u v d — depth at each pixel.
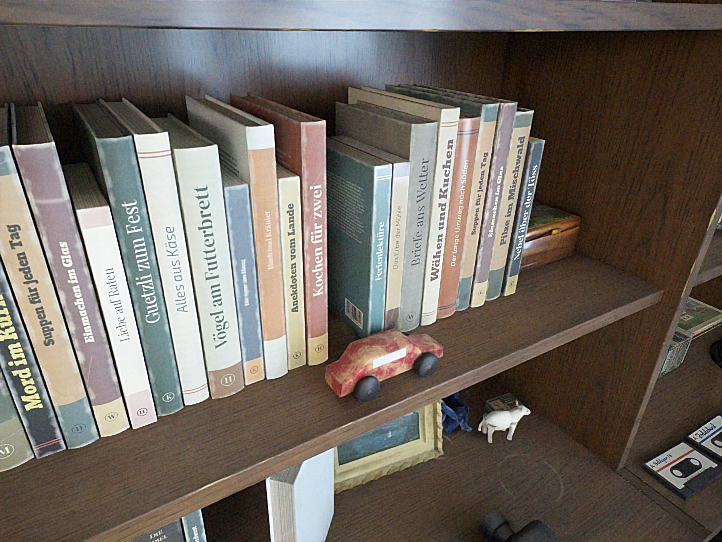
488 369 0.469
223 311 0.382
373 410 0.407
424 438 0.728
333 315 0.535
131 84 0.490
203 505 0.344
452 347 0.487
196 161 0.325
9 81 0.441
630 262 0.636
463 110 0.468
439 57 0.668
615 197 0.633
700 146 0.539
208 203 0.341
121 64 0.479
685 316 1.069
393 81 0.645
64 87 0.463
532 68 0.694
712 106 0.522
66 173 0.366
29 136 0.307
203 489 0.338
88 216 0.304
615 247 0.648
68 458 0.359
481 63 0.710
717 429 0.800
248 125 0.355
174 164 0.328
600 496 0.693
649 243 0.610
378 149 0.455
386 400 0.418
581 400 0.753
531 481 0.711
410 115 0.451
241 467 0.354
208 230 0.349
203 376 0.405
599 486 0.707
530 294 0.585
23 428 0.348
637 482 0.715
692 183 0.554
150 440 0.374
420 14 0.278
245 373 0.425
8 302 0.305
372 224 0.427
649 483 0.715
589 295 0.586
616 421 0.709
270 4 0.234
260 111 0.416
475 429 0.797
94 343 0.342
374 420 0.408
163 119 0.418
